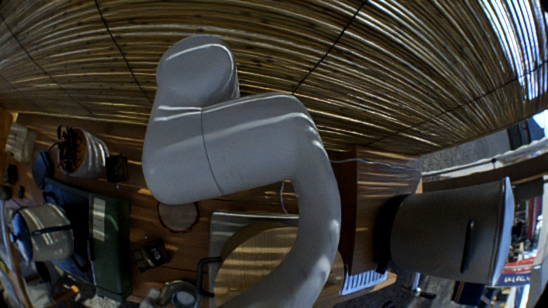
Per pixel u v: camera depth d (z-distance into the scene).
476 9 0.062
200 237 0.439
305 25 0.158
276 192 0.521
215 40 0.143
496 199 0.155
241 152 0.119
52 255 0.158
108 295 0.243
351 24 0.149
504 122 0.215
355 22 0.145
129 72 0.228
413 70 0.188
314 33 0.170
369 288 0.519
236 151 0.118
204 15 0.152
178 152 0.113
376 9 0.123
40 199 0.280
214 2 0.133
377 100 0.283
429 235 0.277
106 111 0.364
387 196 0.497
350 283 0.507
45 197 0.240
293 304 0.080
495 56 0.094
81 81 0.224
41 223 0.156
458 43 0.115
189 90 0.133
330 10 0.138
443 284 1.566
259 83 0.272
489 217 0.154
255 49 0.200
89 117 0.395
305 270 0.093
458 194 0.265
